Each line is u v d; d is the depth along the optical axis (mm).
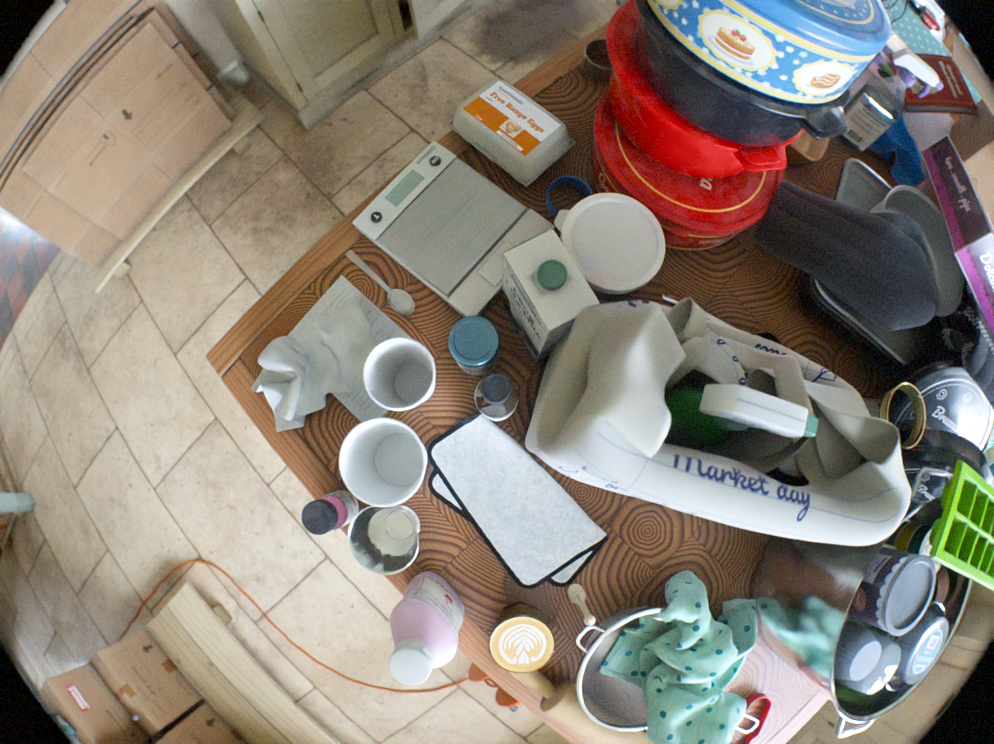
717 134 443
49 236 1222
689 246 624
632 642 562
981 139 488
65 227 1268
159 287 1596
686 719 469
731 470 330
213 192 1652
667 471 323
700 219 559
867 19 263
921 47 1077
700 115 430
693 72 371
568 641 569
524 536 588
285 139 1681
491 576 584
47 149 983
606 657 556
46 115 937
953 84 560
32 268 1636
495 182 665
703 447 605
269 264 1600
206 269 1603
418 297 641
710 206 562
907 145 673
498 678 562
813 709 532
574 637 569
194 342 1560
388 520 590
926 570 323
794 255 539
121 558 1434
